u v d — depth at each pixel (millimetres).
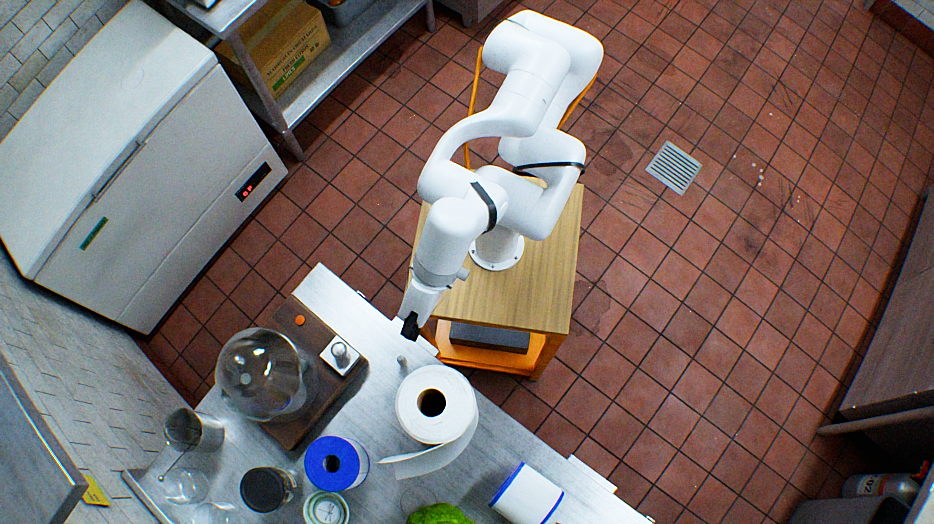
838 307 2108
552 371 2089
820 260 2173
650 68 2477
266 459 1160
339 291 1269
